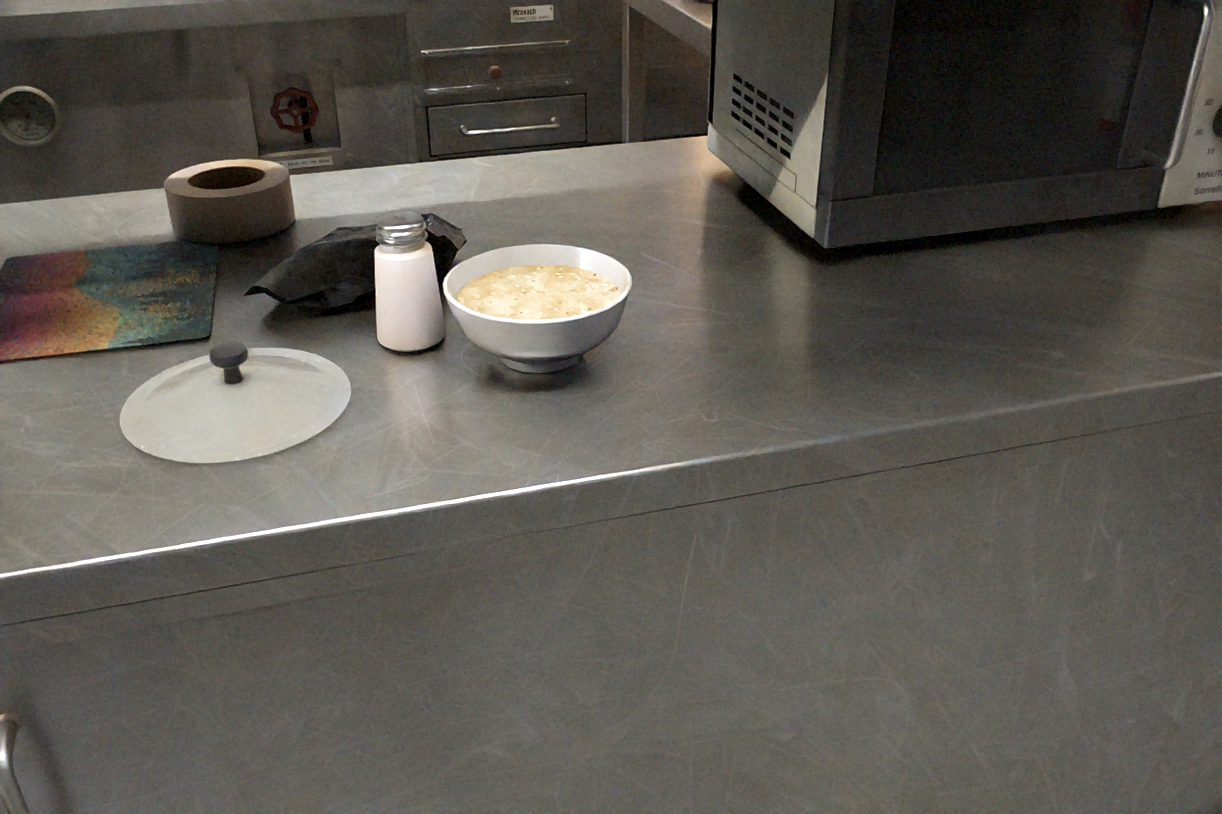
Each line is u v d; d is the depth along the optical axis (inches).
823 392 34.84
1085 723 45.01
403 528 29.87
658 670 35.56
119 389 35.09
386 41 81.20
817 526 34.44
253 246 44.80
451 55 92.59
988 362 36.46
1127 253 44.05
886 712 39.79
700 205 48.48
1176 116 42.63
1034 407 34.20
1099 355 36.85
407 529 29.93
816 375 35.76
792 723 38.64
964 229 44.06
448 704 33.78
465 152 97.86
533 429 33.03
